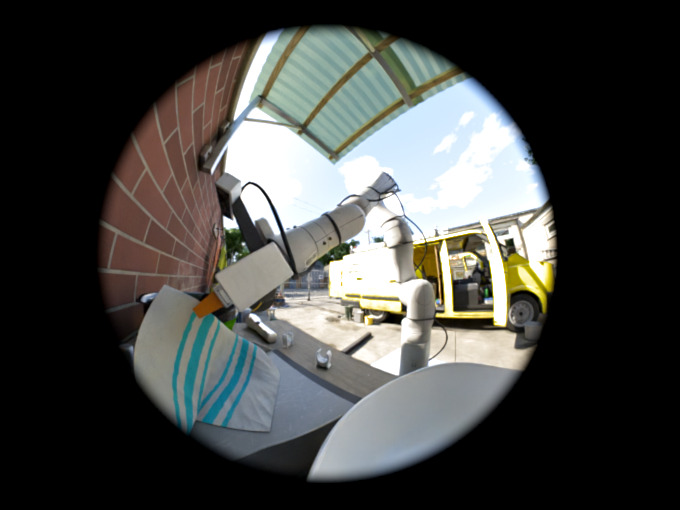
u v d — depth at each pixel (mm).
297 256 176
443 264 2110
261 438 58
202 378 86
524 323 750
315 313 4115
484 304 1503
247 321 363
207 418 59
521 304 932
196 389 72
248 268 114
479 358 838
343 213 238
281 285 6166
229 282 102
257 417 82
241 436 54
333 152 997
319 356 217
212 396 90
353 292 3722
